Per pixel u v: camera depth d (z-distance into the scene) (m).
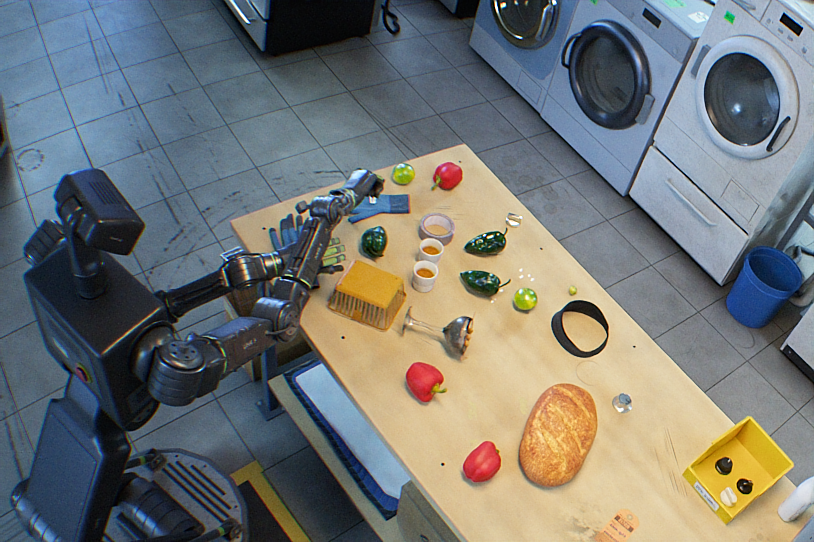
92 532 1.313
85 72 2.814
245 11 3.310
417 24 4.092
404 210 2.070
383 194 2.072
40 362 2.048
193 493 1.889
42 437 1.263
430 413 1.741
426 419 1.727
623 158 3.763
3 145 2.343
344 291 1.746
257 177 2.954
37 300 1.088
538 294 2.114
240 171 2.930
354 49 3.726
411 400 1.739
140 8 3.209
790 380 3.606
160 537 1.590
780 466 2.029
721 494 1.952
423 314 1.902
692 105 3.403
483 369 1.883
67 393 1.242
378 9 3.844
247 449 2.282
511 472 1.744
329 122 3.331
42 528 1.269
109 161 2.631
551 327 2.062
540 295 2.115
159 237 2.563
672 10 3.302
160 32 3.178
